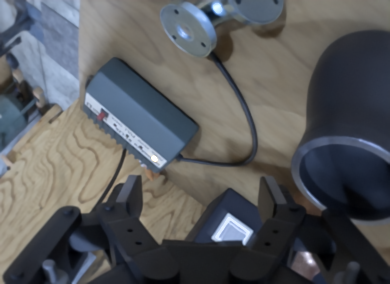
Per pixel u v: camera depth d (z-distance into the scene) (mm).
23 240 448
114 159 542
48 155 512
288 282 96
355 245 111
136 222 122
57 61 2618
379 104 139
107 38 351
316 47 213
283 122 291
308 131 161
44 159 507
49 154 513
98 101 359
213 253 113
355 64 156
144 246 107
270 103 284
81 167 521
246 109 302
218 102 326
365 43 158
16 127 3346
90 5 322
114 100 354
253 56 255
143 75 366
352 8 173
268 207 161
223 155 394
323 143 146
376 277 91
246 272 90
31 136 3193
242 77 280
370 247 108
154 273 90
